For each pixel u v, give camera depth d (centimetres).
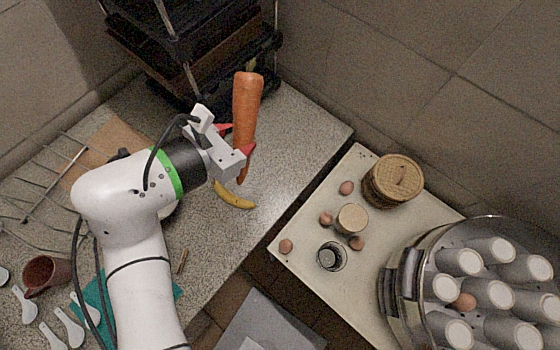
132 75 100.4
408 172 77.4
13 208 83.5
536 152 56.2
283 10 75.5
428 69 59.0
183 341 40.3
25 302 73.2
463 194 80.3
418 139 76.4
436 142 72.7
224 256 78.0
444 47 53.4
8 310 73.0
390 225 85.0
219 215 82.4
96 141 91.8
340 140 91.8
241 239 79.7
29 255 78.3
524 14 41.8
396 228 84.7
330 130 93.3
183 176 44.0
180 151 44.3
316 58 80.5
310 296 145.5
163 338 38.3
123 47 66.3
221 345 136.1
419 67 60.1
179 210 83.0
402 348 72.8
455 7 47.2
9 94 74.0
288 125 94.1
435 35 52.9
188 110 91.2
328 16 66.7
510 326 57.9
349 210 75.0
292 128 93.6
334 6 63.7
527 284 67.2
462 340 56.1
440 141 71.5
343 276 79.5
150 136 92.7
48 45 73.9
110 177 38.4
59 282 71.6
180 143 45.4
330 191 89.3
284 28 80.5
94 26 79.8
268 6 78.3
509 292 59.5
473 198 78.6
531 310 60.1
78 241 78.2
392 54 62.3
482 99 55.8
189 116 40.6
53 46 74.9
